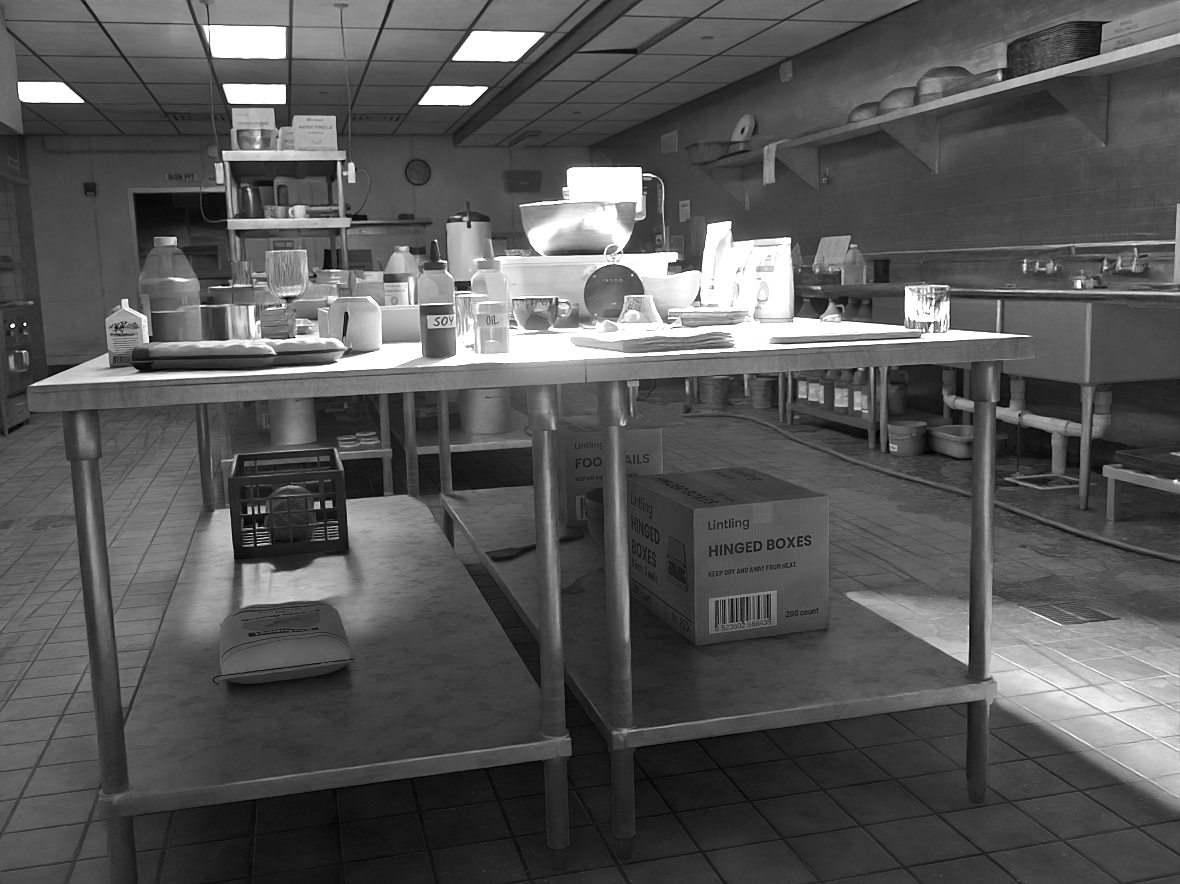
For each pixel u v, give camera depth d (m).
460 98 11.308
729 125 10.056
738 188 9.826
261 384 1.749
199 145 13.403
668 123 11.615
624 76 9.402
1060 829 2.130
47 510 5.456
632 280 2.804
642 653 2.419
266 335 2.591
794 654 2.385
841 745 2.530
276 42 8.377
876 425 6.499
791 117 8.836
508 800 2.314
